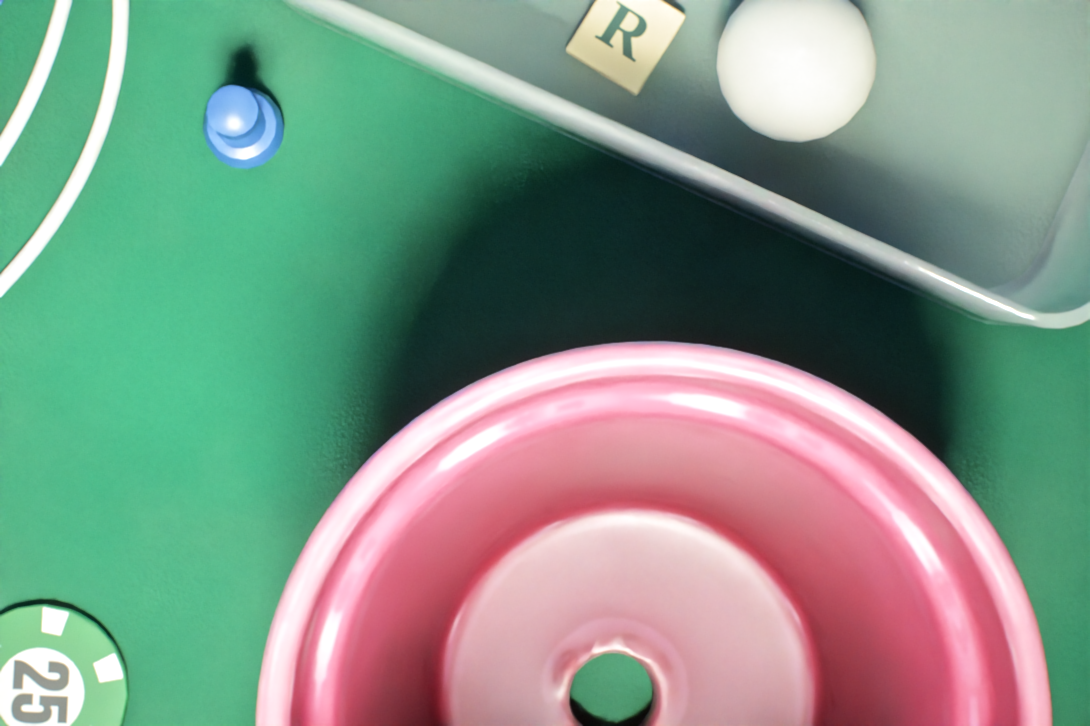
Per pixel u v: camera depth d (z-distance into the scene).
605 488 0.594
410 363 0.620
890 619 0.553
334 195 0.623
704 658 0.606
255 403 0.620
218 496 0.618
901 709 0.555
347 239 0.622
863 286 0.622
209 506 0.618
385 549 0.527
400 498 0.524
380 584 0.535
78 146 0.623
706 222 0.623
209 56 0.625
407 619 0.572
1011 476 0.619
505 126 0.624
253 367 0.620
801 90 0.588
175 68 0.625
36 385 0.620
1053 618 0.617
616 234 0.622
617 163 0.623
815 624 0.599
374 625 0.545
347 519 0.492
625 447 0.558
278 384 0.620
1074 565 0.618
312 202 0.623
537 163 0.623
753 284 0.622
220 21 0.625
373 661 0.552
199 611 0.617
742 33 0.592
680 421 0.532
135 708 0.615
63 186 0.623
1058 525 0.619
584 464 0.570
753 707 0.605
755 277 0.622
